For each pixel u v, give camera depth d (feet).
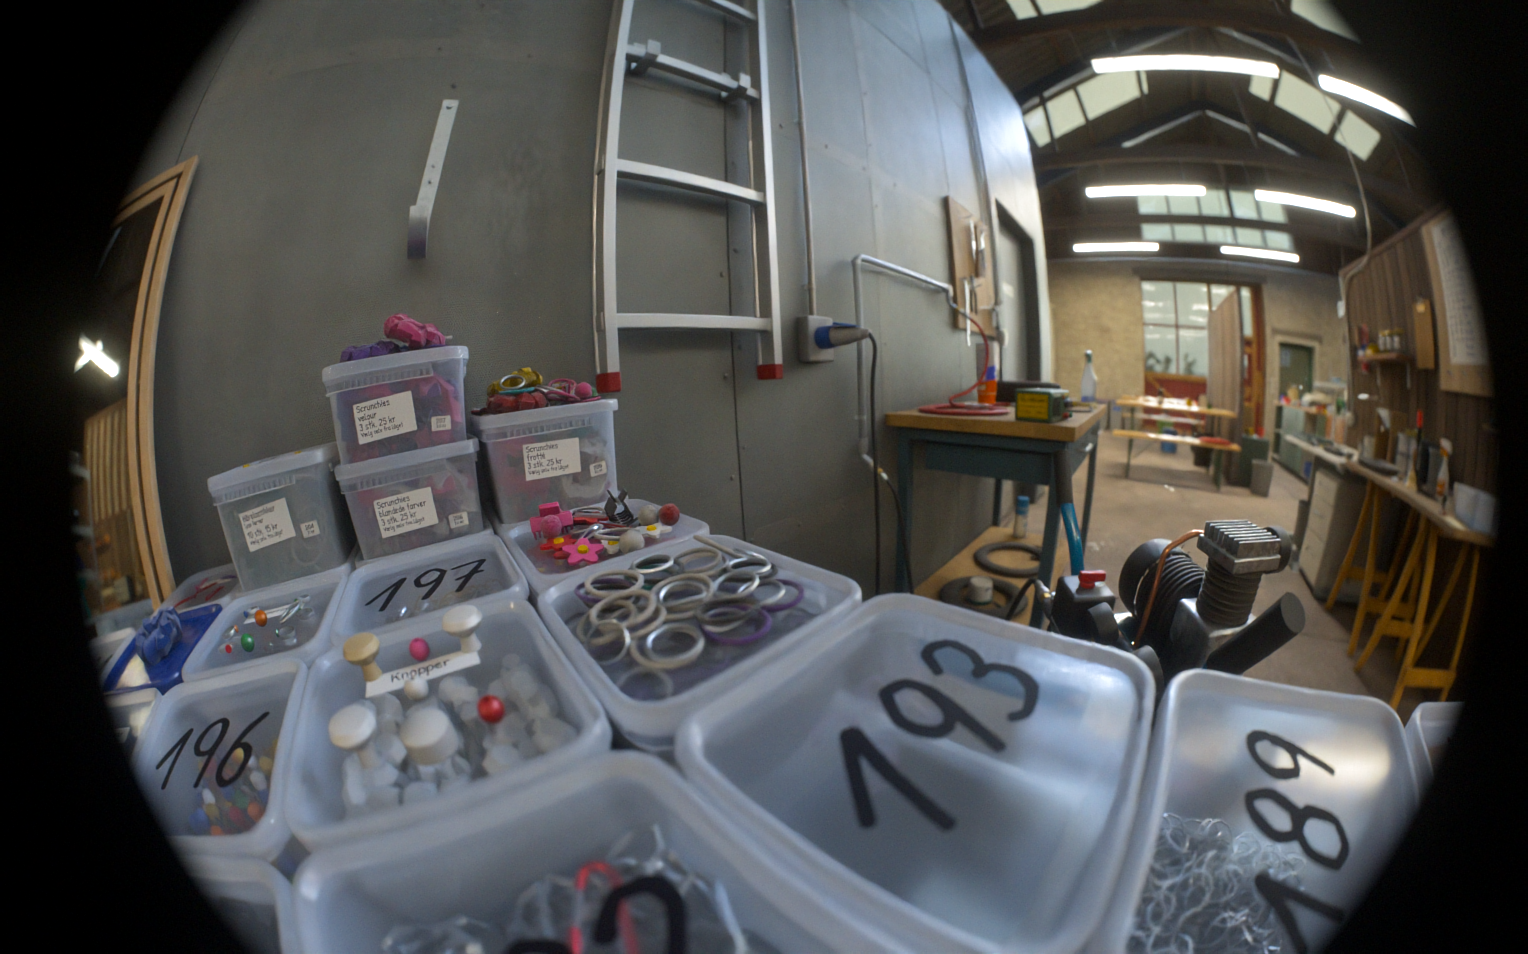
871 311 4.243
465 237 1.710
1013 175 7.813
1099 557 6.865
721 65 2.551
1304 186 8.461
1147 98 11.929
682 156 2.533
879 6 3.862
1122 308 21.647
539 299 2.092
